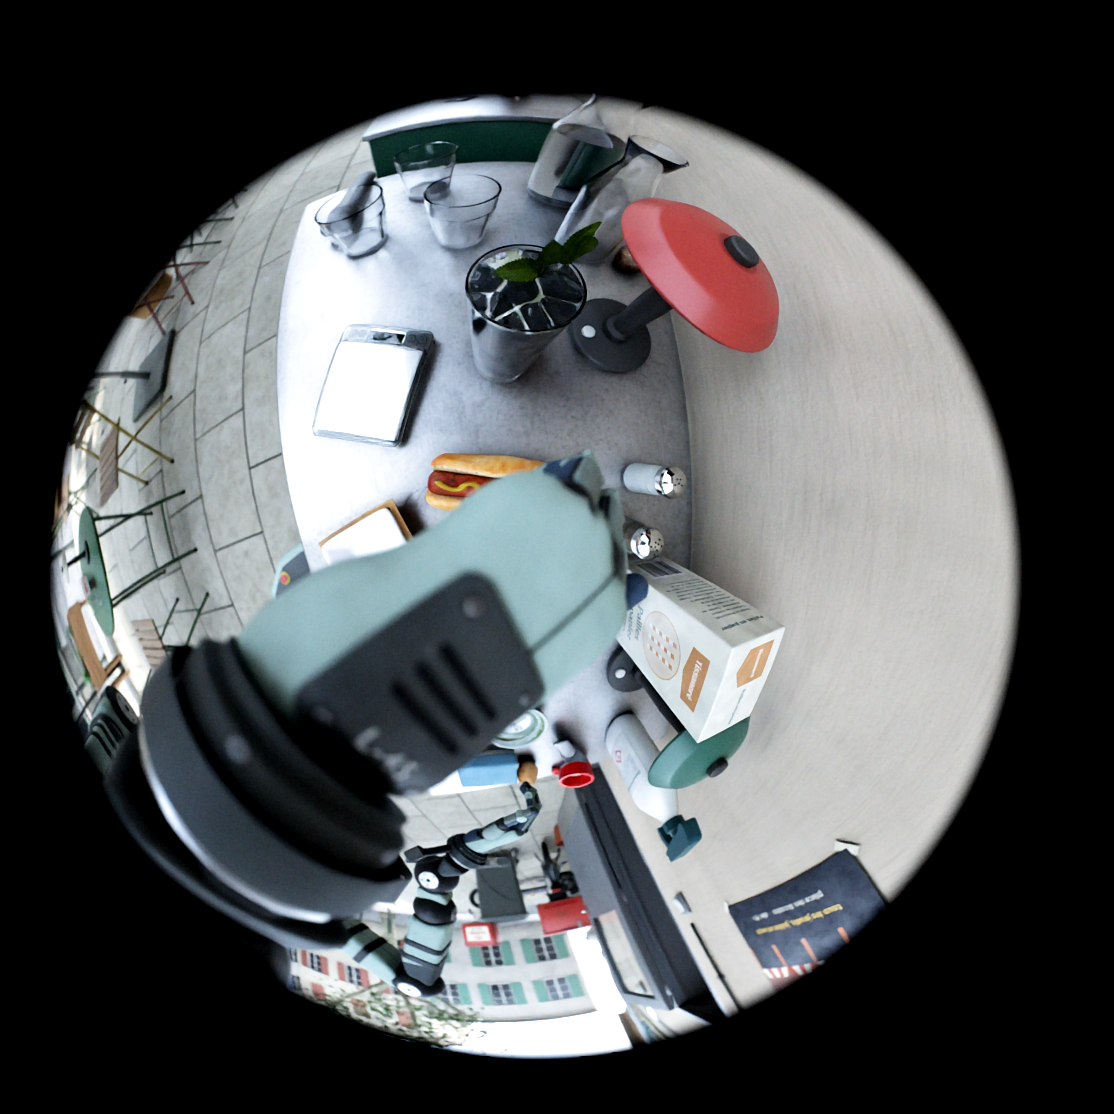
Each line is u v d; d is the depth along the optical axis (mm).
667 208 73
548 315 139
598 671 437
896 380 63
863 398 102
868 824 77
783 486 221
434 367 258
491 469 267
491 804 1951
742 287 96
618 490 347
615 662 422
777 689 258
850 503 149
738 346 131
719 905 266
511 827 311
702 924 290
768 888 172
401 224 163
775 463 223
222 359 613
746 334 121
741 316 110
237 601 1051
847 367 103
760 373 197
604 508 95
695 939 286
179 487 749
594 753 516
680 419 330
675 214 74
